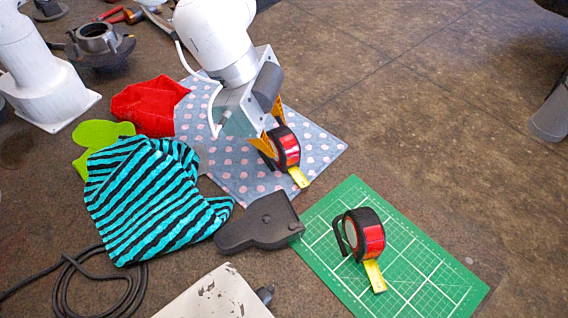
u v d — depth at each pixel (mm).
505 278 1364
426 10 2807
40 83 591
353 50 2396
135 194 522
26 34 534
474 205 1587
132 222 496
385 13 2754
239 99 423
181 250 489
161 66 771
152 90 680
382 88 2130
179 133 632
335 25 2612
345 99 2054
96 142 614
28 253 480
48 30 863
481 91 2135
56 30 864
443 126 1923
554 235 1493
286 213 492
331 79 2177
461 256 492
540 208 1583
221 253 483
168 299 445
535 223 1531
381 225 442
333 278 465
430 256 488
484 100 2079
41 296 443
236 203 542
